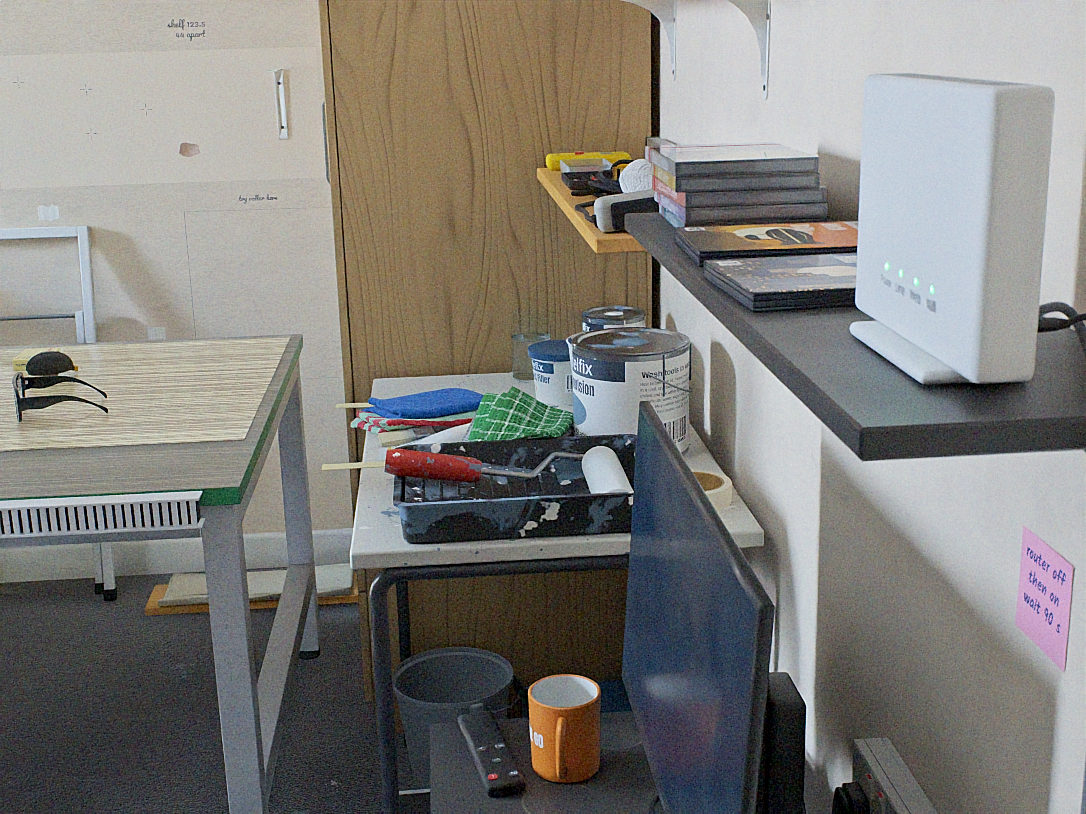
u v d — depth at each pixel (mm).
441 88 2283
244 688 1955
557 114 2310
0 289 3204
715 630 1070
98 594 3298
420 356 2406
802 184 1243
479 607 2547
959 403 698
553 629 2572
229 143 3156
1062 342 821
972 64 996
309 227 3224
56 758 2552
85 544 3383
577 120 2316
